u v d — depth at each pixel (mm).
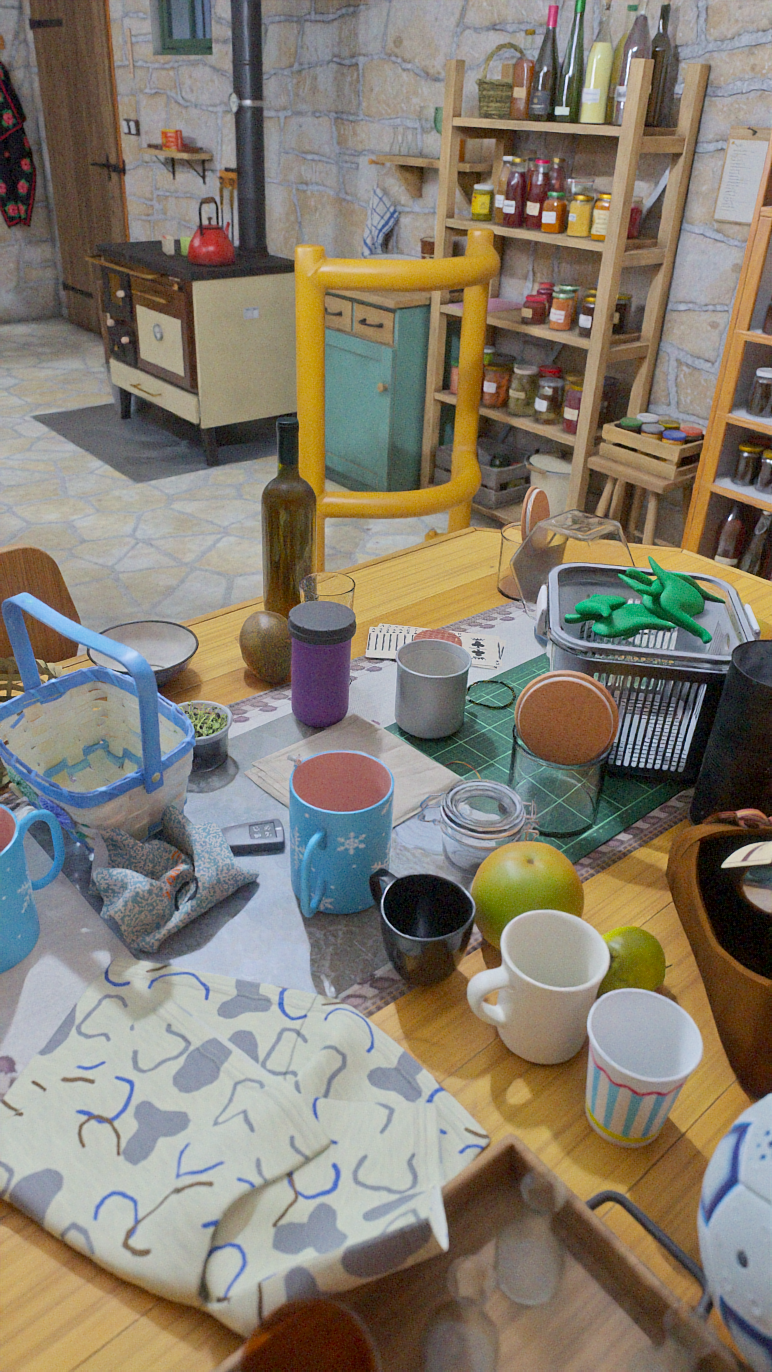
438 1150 691
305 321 2593
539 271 3448
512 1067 766
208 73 4625
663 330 3133
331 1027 774
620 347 3050
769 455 2765
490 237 2948
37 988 816
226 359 4061
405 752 1110
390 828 887
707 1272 561
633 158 2713
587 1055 778
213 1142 670
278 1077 746
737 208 2808
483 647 1342
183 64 4765
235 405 4184
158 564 3352
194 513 3764
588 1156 703
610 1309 606
